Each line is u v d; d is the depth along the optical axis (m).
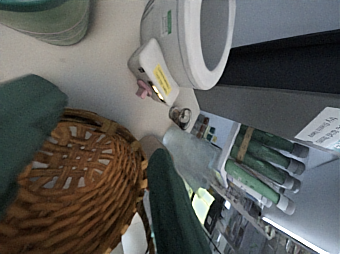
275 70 0.175
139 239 1.788
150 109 0.215
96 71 0.133
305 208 0.301
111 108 0.159
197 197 3.394
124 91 0.167
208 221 2.994
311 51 0.153
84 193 0.154
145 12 0.134
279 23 0.164
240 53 0.235
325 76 0.130
